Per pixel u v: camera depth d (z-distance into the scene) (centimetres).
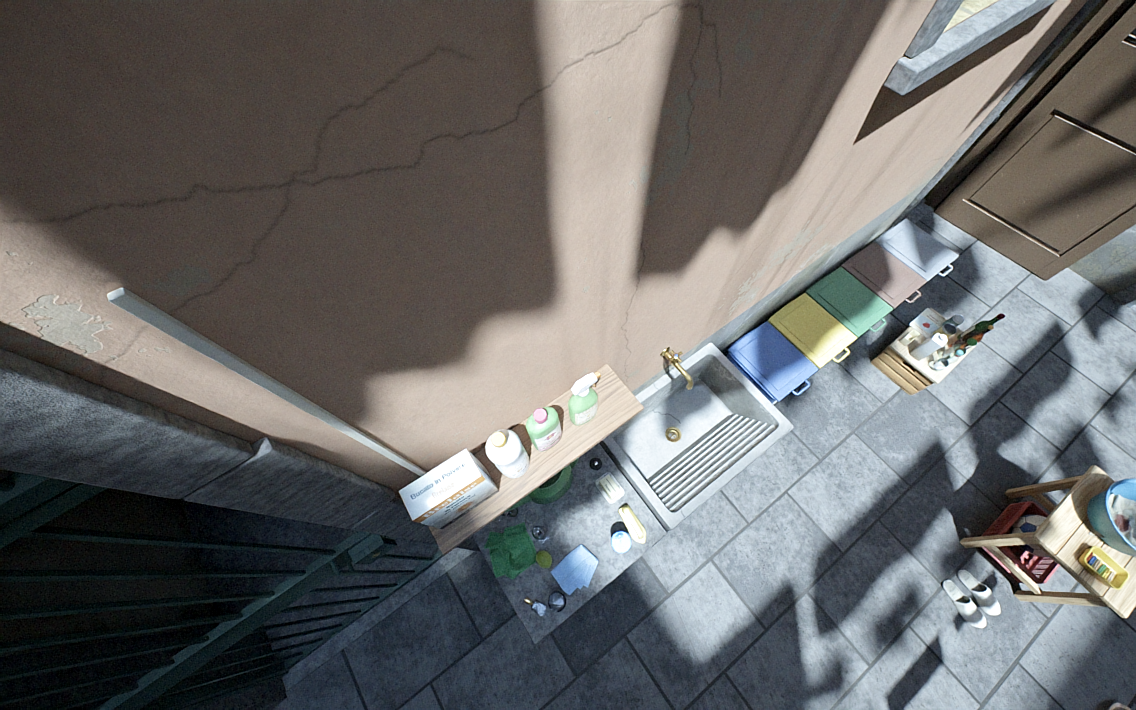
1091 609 236.5
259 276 50.8
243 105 38.3
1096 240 295.2
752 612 238.2
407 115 47.5
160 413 54.7
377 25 39.9
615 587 244.4
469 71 48.0
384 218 55.2
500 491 130.6
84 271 40.2
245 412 65.2
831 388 295.3
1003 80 191.3
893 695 221.2
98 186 36.5
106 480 55.3
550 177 67.6
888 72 113.7
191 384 56.0
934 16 102.1
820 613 237.4
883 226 280.3
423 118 48.8
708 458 209.9
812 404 290.5
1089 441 277.0
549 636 234.4
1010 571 242.8
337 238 53.3
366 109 44.6
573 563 175.7
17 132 31.6
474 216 64.0
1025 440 277.9
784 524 257.7
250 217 45.5
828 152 129.5
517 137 58.3
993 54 155.8
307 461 79.9
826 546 252.1
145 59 32.8
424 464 119.1
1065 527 206.9
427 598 243.1
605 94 62.0
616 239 93.0
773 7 69.7
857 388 295.1
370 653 232.2
